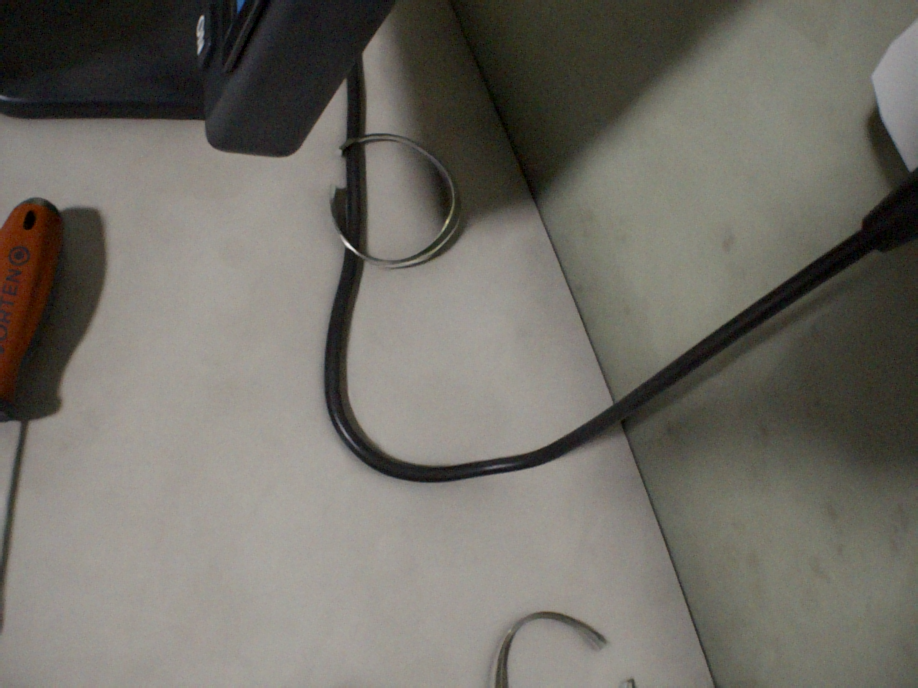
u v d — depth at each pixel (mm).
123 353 260
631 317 319
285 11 151
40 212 240
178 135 298
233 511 256
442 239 320
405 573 273
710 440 292
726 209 267
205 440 261
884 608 231
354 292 305
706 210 275
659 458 319
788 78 232
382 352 300
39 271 233
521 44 348
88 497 238
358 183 317
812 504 254
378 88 347
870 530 234
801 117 232
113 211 276
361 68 348
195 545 247
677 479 311
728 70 253
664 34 274
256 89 171
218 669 235
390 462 280
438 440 296
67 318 255
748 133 251
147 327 266
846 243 167
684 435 304
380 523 276
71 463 239
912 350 213
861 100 211
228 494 258
